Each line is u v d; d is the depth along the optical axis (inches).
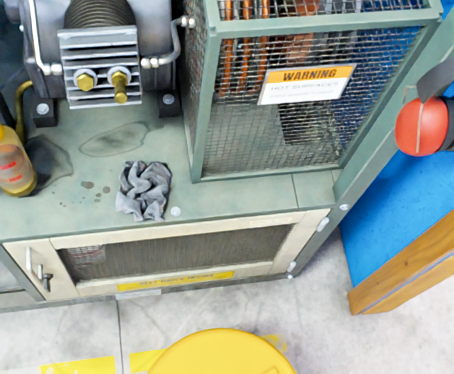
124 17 34.45
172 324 65.70
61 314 65.11
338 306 68.06
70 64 31.99
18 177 39.47
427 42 32.28
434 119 28.48
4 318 64.44
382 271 57.76
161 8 37.98
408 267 52.00
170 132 47.19
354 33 37.89
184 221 44.81
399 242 54.94
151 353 64.32
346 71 34.06
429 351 66.95
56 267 50.81
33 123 46.48
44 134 46.20
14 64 48.38
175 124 47.51
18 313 64.77
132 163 45.63
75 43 31.22
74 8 35.21
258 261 59.61
